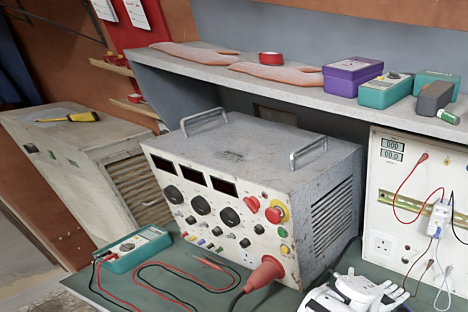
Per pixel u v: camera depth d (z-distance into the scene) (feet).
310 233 2.545
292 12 2.530
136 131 4.237
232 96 3.310
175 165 2.512
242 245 2.680
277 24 2.642
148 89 2.803
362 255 3.192
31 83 4.724
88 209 4.858
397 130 2.247
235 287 2.851
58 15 3.893
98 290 2.753
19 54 4.523
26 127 4.066
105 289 2.765
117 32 3.566
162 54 2.609
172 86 2.960
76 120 4.260
